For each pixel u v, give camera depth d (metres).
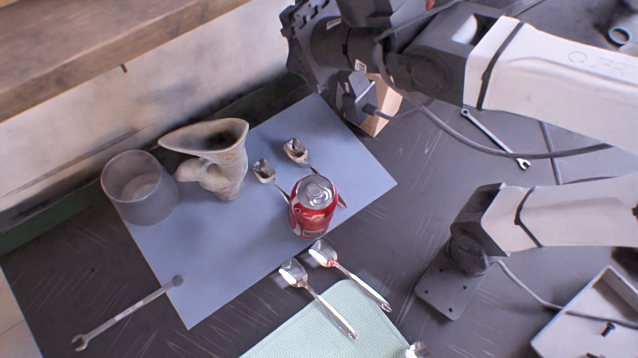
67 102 0.573
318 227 0.622
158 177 0.687
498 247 0.543
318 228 0.626
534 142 0.768
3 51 0.289
